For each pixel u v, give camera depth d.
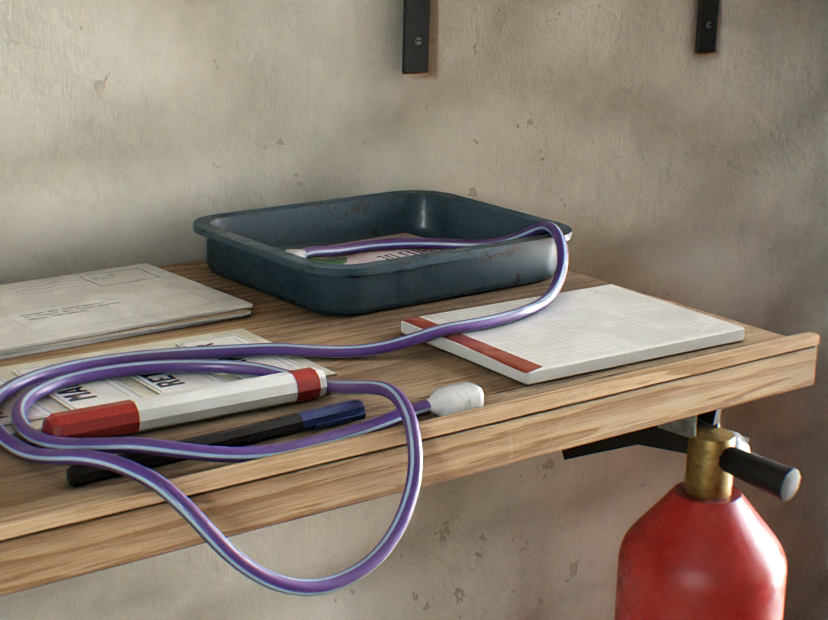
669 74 1.237
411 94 1.105
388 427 0.719
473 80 1.135
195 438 0.683
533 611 1.290
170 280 0.938
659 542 1.069
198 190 1.016
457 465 0.728
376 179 1.096
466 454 0.730
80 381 0.763
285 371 0.777
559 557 1.292
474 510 1.225
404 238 1.026
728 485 1.078
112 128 0.972
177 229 1.011
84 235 0.972
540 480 1.250
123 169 0.984
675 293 1.299
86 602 1.031
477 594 1.240
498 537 1.245
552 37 1.162
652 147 1.252
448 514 1.211
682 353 0.849
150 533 0.636
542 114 1.171
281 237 1.020
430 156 1.117
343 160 1.084
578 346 0.827
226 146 1.029
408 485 0.684
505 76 1.149
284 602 1.130
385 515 1.160
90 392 0.755
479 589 1.240
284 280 0.913
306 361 0.813
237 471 0.655
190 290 0.918
